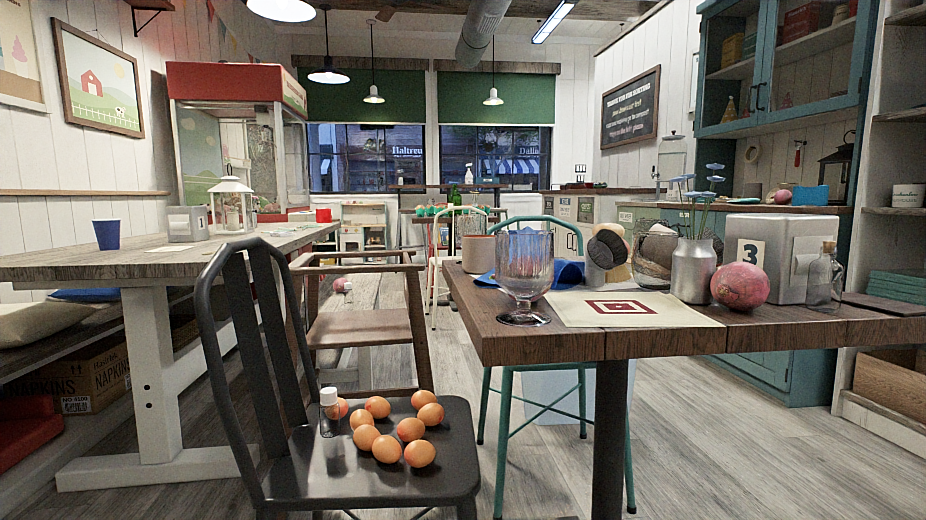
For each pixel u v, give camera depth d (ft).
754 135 8.648
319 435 2.869
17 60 6.059
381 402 3.040
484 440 5.522
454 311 11.622
